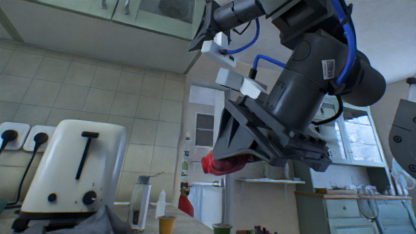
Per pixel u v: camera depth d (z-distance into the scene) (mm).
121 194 771
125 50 890
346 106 3161
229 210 2237
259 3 422
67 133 460
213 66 2976
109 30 768
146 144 873
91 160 453
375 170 3037
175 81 1043
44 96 818
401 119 204
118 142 496
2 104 761
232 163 293
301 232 2381
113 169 469
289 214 2457
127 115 895
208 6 492
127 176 802
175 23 803
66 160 436
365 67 254
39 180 412
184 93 1043
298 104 235
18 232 378
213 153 297
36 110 789
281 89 248
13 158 709
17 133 733
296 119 236
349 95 258
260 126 253
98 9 712
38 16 716
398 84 3498
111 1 744
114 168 472
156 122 926
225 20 463
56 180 416
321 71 231
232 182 2368
